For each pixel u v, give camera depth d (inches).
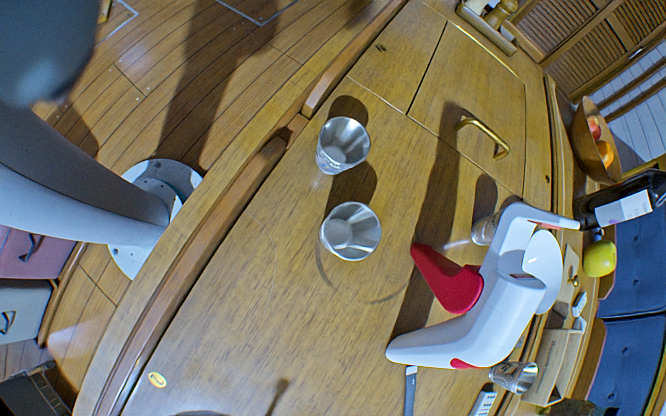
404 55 13.89
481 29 19.02
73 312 13.78
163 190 24.64
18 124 4.01
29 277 8.55
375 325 7.17
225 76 40.37
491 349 3.62
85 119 26.99
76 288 16.06
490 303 4.24
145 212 17.63
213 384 4.40
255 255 7.13
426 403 5.81
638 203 8.60
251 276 6.76
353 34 14.76
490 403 5.71
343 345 6.51
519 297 3.78
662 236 13.08
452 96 13.75
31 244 9.82
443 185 10.78
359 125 8.34
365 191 9.44
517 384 5.77
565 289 10.27
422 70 13.83
